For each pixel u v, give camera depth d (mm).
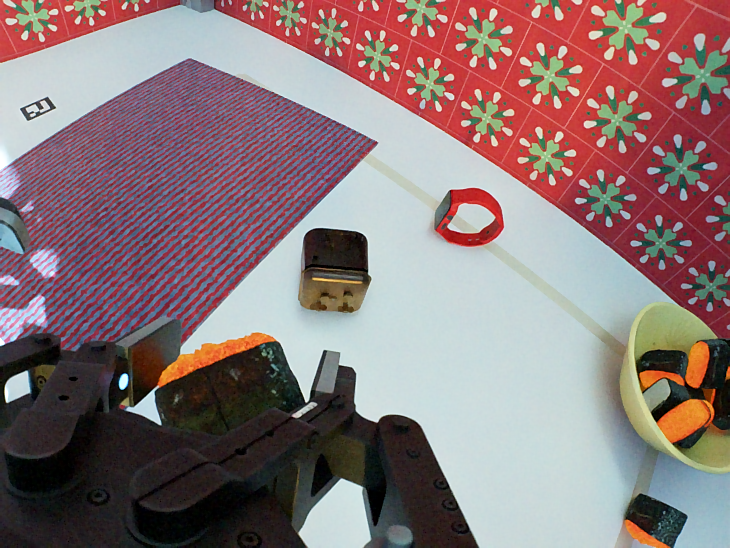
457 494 299
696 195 396
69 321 309
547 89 452
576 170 491
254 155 473
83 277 336
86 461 63
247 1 663
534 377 376
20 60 527
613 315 446
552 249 488
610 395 380
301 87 588
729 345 327
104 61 555
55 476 53
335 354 144
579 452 337
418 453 89
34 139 428
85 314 317
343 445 101
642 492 319
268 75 594
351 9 552
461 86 527
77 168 409
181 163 443
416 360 364
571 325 423
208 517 56
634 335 338
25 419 57
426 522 67
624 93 392
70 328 306
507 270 451
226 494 59
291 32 651
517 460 324
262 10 657
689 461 270
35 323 299
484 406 349
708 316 460
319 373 126
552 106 462
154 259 364
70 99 486
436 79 544
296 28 639
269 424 82
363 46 584
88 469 61
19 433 53
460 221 481
